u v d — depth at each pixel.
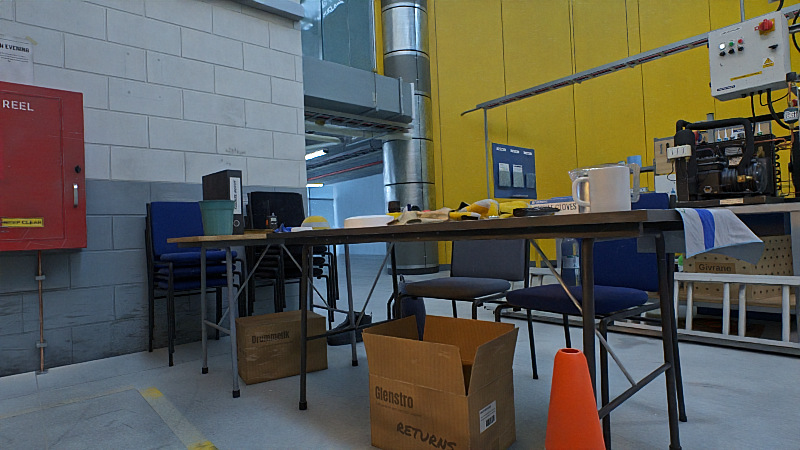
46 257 2.609
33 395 2.130
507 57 7.957
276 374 2.214
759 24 2.577
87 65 2.782
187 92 3.165
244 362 2.181
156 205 2.878
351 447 1.471
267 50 3.580
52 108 2.466
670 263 1.556
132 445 1.554
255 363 2.165
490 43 7.984
